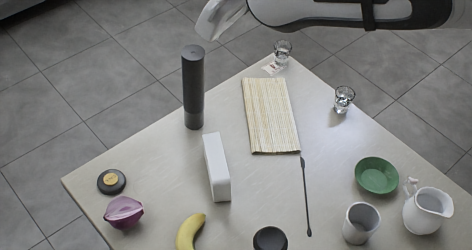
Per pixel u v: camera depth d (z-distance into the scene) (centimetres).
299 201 109.0
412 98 233.6
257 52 247.7
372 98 232.1
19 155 201.1
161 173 111.7
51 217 184.3
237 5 75.2
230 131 120.4
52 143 205.9
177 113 123.0
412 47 257.0
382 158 114.4
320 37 257.7
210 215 105.7
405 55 252.7
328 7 55.2
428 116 226.9
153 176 111.1
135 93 226.0
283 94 127.8
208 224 104.3
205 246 101.1
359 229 104.9
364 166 114.5
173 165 113.2
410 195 111.4
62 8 262.0
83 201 106.0
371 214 101.7
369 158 114.6
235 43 251.0
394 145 120.3
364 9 52.0
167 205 106.6
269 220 105.7
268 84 129.4
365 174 114.0
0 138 206.0
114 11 262.3
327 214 107.3
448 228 106.5
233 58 244.0
